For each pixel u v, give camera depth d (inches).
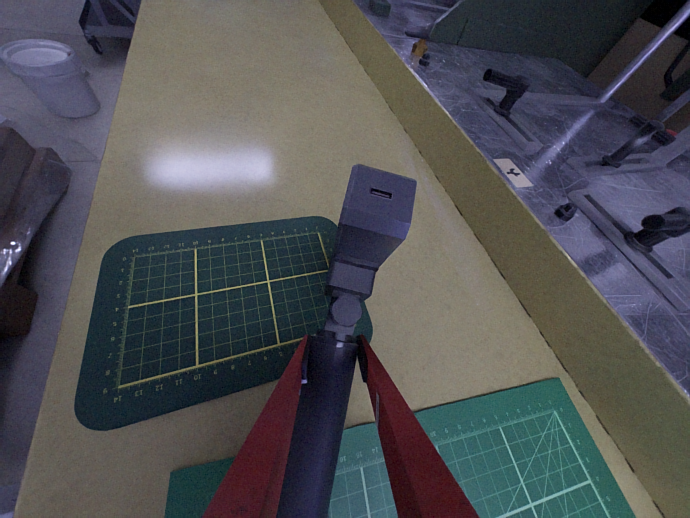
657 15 23.91
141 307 6.74
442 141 11.81
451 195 11.82
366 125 13.90
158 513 4.92
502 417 7.02
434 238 10.31
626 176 11.41
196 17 17.04
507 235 9.45
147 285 7.07
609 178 10.99
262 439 2.59
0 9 66.97
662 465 6.42
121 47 68.38
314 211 9.84
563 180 10.13
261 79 14.36
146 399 5.74
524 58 18.55
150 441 5.45
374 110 14.95
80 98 49.94
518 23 17.13
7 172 33.57
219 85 13.23
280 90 14.12
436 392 7.12
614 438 7.30
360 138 13.12
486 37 17.11
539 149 11.09
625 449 7.10
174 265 7.53
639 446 6.79
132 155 9.58
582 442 7.07
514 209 9.03
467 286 9.32
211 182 9.62
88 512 4.76
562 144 11.92
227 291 7.42
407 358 7.47
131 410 5.59
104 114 53.55
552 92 15.67
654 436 6.48
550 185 9.74
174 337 6.51
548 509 6.09
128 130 10.24
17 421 26.73
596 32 19.45
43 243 36.99
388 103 15.58
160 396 5.82
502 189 9.35
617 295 7.23
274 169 10.66
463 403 7.02
